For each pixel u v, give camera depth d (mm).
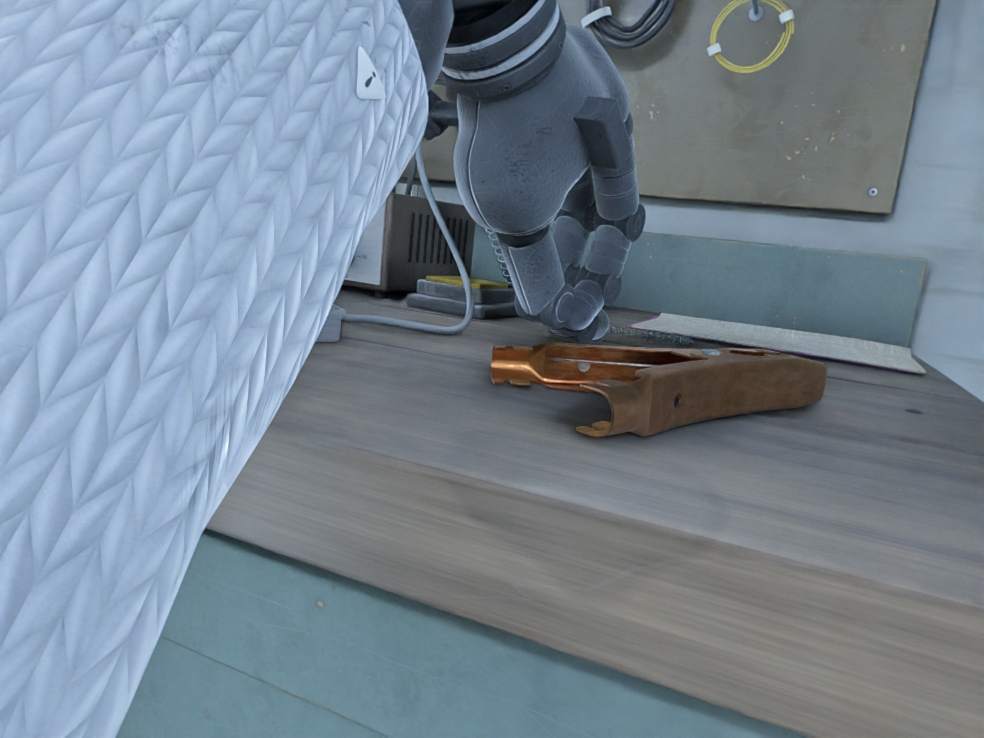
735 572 164
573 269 426
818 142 690
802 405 310
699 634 169
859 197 682
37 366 78
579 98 311
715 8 711
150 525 89
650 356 320
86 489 81
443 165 860
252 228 108
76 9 99
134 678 92
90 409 82
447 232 475
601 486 191
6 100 88
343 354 340
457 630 228
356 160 137
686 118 737
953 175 661
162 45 102
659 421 248
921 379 471
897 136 662
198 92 103
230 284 102
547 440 230
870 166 674
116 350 85
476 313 537
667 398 249
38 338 79
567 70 305
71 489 79
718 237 755
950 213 666
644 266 772
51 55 94
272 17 123
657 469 212
